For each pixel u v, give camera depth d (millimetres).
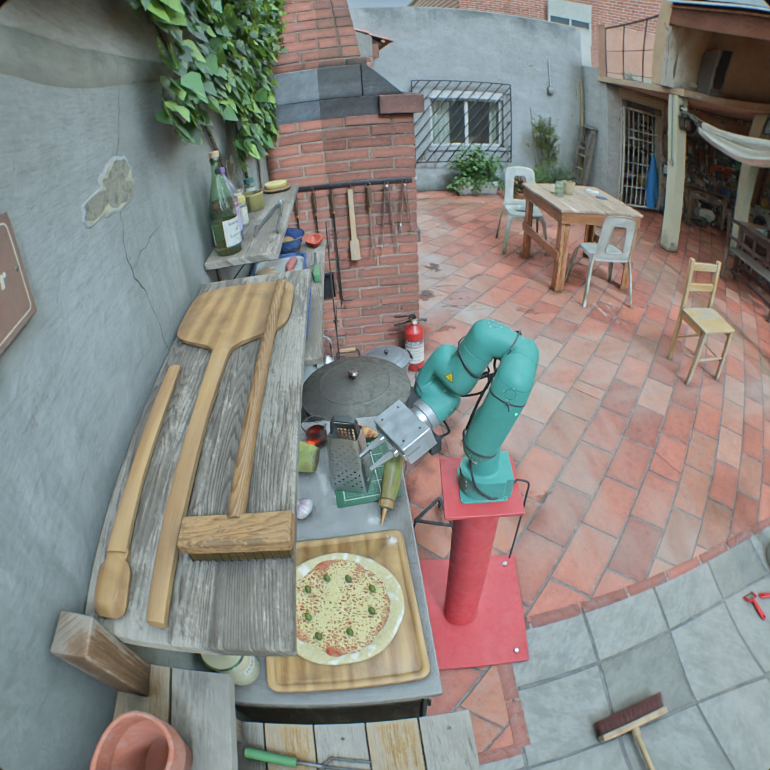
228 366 876
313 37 2198
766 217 5766
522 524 2128
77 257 556
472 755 671
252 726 732
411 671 832
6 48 344
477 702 1446
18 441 392
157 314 891
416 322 2951
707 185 5956
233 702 469
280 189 1811
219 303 1077
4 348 364
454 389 1054
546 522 2122
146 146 778
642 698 1284
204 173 1224
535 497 2250
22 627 323
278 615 477
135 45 615
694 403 2710
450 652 1633
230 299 1092
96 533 549
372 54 3945
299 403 781
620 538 1990
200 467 666
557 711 1346
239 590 502
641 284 4159
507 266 4465
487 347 957
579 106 6093
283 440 707
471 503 1219
